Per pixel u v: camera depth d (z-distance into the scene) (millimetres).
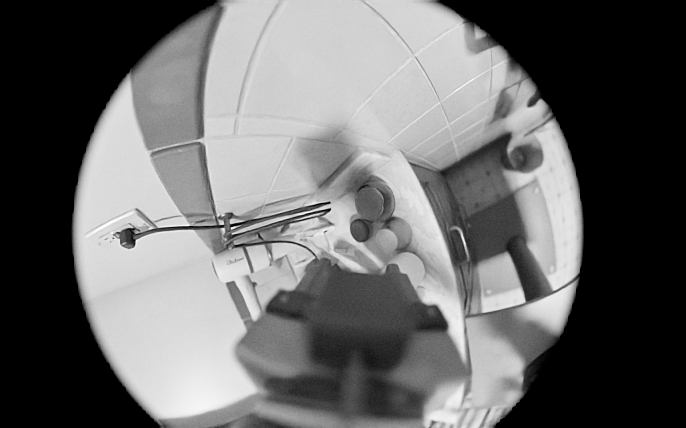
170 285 308
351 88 95
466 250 279
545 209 264
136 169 57
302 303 72
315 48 51
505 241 528
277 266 531
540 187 269
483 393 124
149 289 255
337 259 492
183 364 233
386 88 101
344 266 474
